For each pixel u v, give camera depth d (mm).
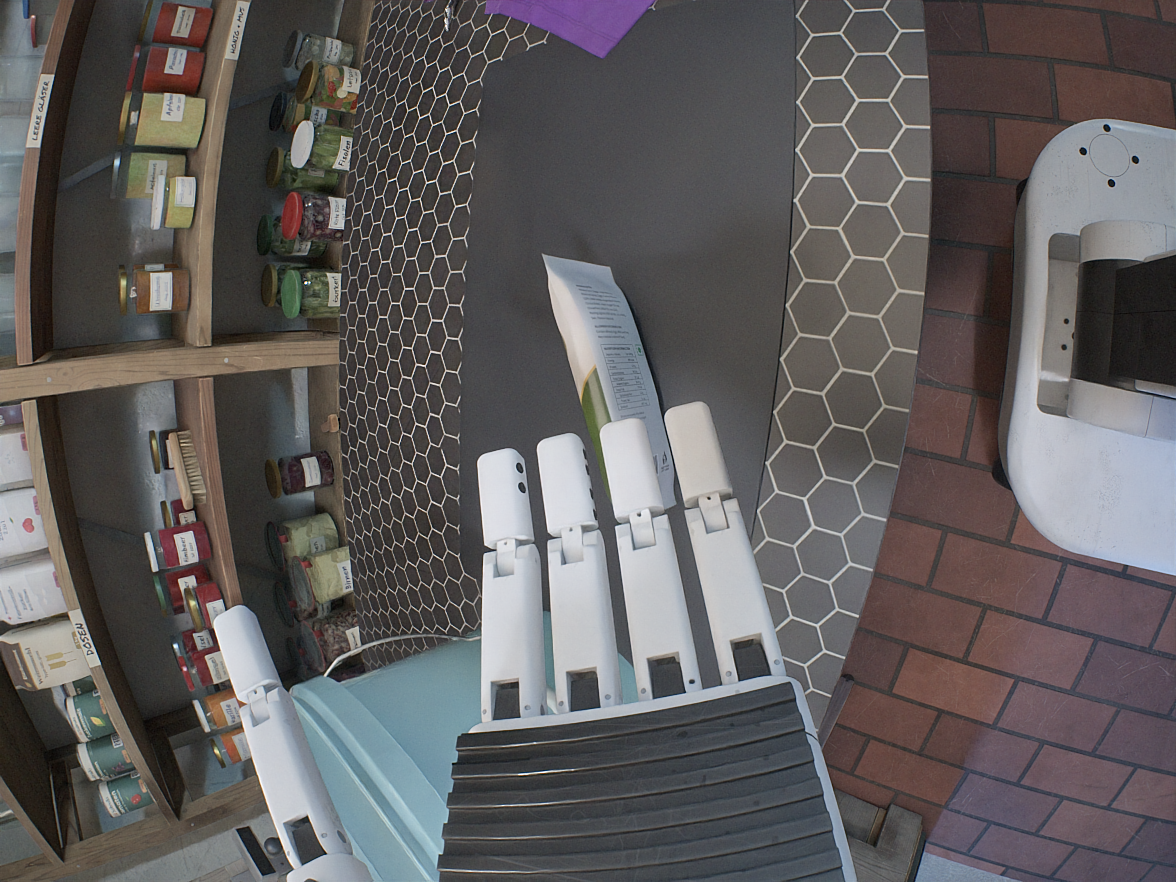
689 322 363
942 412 826
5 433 441
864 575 310
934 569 862
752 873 64
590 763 91
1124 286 287
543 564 494
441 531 604
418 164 545
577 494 151
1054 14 508
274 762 106
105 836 539
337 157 771
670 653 118
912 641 898
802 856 65
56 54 334
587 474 158
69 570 513
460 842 82
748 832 71
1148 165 308
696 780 82
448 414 561
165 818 627
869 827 888
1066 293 509
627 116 365
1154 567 366
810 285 308
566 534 149
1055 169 386
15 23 377
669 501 381
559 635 128
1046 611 717
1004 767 760
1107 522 404
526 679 122
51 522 486
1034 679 729
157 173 642
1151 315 247
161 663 914
